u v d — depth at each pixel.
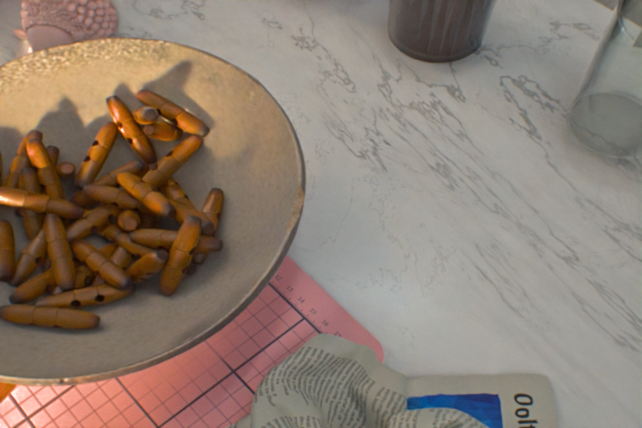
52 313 0.310
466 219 0.386
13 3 0.480
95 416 0.335
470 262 0.373
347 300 0.364
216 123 0.368
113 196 0.353
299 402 0.309
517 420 0.328
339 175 0.402
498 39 0.450
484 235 0.381
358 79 0.437
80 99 0.379
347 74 0.439
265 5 0.471
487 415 0.332
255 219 0.337
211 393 0.340
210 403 0.337
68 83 0.374
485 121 0.418
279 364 0.318
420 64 0.441
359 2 0.470
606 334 0.351
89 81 0.376
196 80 0.367
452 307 0.361
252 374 0.344
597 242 0.377
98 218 0.356
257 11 0.468
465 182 0.398
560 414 0.332
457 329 0.355
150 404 0.338
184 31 0.461
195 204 0.373
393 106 0.426
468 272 0.370
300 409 0.305
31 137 0.361
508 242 0.378
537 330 0.353
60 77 0.372
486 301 0.362
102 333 0.314
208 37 0.458
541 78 0.434
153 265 0.316
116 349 0.298
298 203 0.311
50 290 0.337
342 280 0.370
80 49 0.365
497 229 0.382
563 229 0.381
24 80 0.366
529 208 0.388
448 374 0.344
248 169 0.354
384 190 0.396
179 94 0.374
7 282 0.332
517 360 0.346
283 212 0.318
